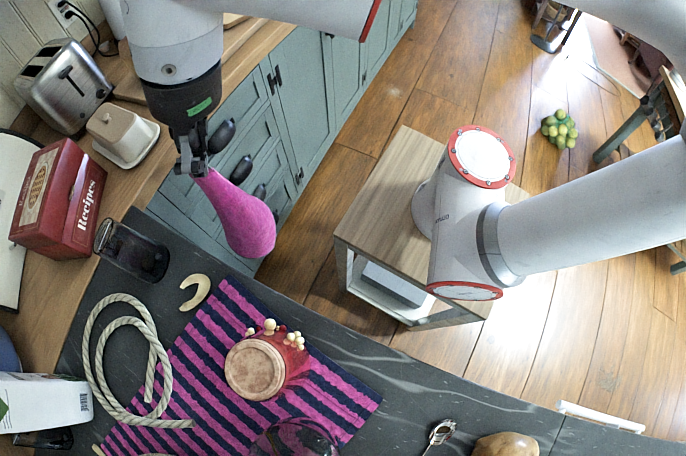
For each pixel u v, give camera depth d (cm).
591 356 107.7
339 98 123.4
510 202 60.9
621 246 19.0
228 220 45.6
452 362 114.8
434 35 187.8
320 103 109.5
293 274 131.4
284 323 35.9
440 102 162.2
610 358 105.3
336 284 129.1
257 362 25.9
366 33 14.2
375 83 168.7
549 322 116.6
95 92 47.7
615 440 25.5
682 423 74.8
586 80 175.3
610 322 112.1
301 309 36.9
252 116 72.5
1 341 28.0
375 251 58.6
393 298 111.1
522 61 178.9
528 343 114.3
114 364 34.5
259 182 94.0
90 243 40.5
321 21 14.0
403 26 163.8
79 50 39.0
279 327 33.7
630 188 16.9
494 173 39.8
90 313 37.2
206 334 35.6
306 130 109.5
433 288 40.5
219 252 86.9
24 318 36.8
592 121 158.6
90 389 32.5
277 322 36.0
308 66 87.1
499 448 24.8
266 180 97.9
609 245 20.0
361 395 32.6
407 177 63.9
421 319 99.1
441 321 74.3
